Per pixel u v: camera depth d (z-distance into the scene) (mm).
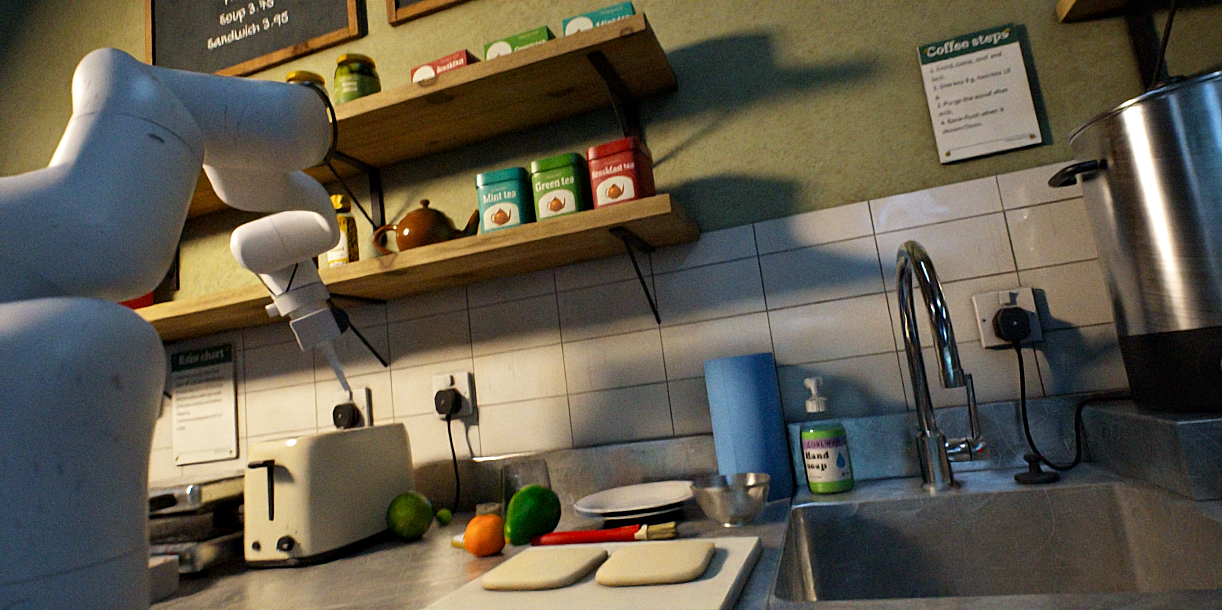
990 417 970
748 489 803
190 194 486
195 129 498
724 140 1164
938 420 991
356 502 992
